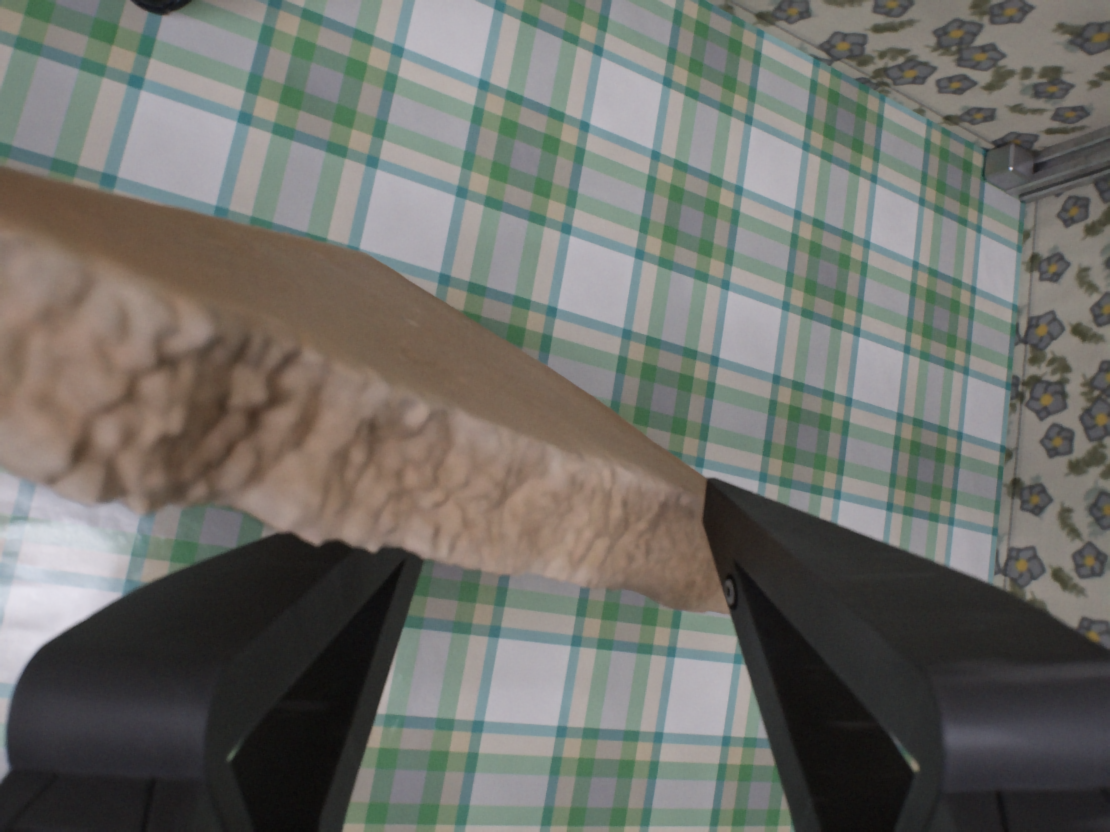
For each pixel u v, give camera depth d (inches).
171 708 2.75
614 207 13.31
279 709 4.32
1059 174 16.53
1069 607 15.19
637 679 12.98
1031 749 2.63
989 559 16.76
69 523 9.73
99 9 10.18
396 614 4.98
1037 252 17.45
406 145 11.85
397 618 5.00
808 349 14.93
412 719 11.40
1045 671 2.74
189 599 3.40
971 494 16.63
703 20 14.34
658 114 13.80
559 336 12.74
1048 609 15.56
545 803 12.18
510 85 12.63
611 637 12.83
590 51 13.29
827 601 3.57
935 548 16.08
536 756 12.17
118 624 3.12
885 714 3.05
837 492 15.03
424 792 11.41
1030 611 3.18
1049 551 15.80
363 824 11.02
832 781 3.94
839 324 15.30
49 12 9.93
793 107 15.13
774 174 14.83
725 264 14.22
